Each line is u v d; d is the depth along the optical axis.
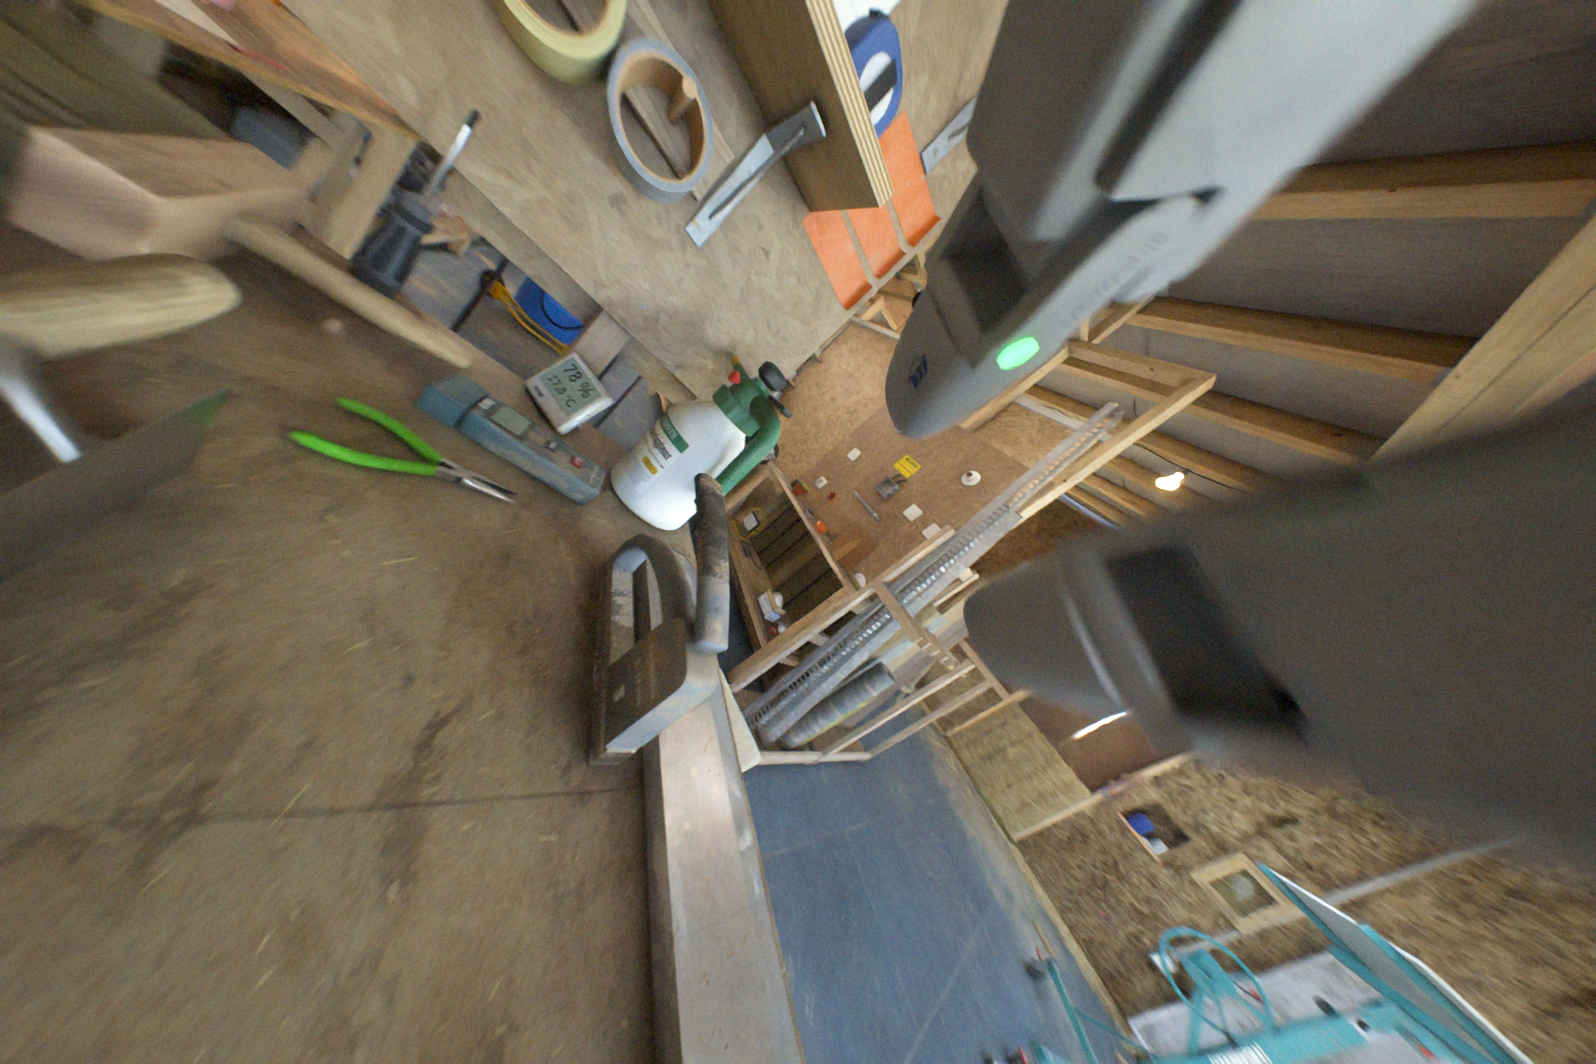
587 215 0.385
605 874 0.189
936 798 2.805
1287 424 1.702
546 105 0.330
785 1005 0.210
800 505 2.117
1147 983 2.708
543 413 0.452
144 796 0.111
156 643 0.131
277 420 0.211
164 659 0.130
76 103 0.192
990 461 1.766
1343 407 1.513
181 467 0.162
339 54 0.281
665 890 0.194
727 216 0.424
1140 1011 2.686
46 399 0.126
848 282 0.516
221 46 0.614
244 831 0.120
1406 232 1.055
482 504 0.286
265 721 0.138
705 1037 0.163
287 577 0.170
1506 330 0.831
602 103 0.340
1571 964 1.964
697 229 0.419
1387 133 0.959
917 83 0.404
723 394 0.440
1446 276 1.056
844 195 0.359
